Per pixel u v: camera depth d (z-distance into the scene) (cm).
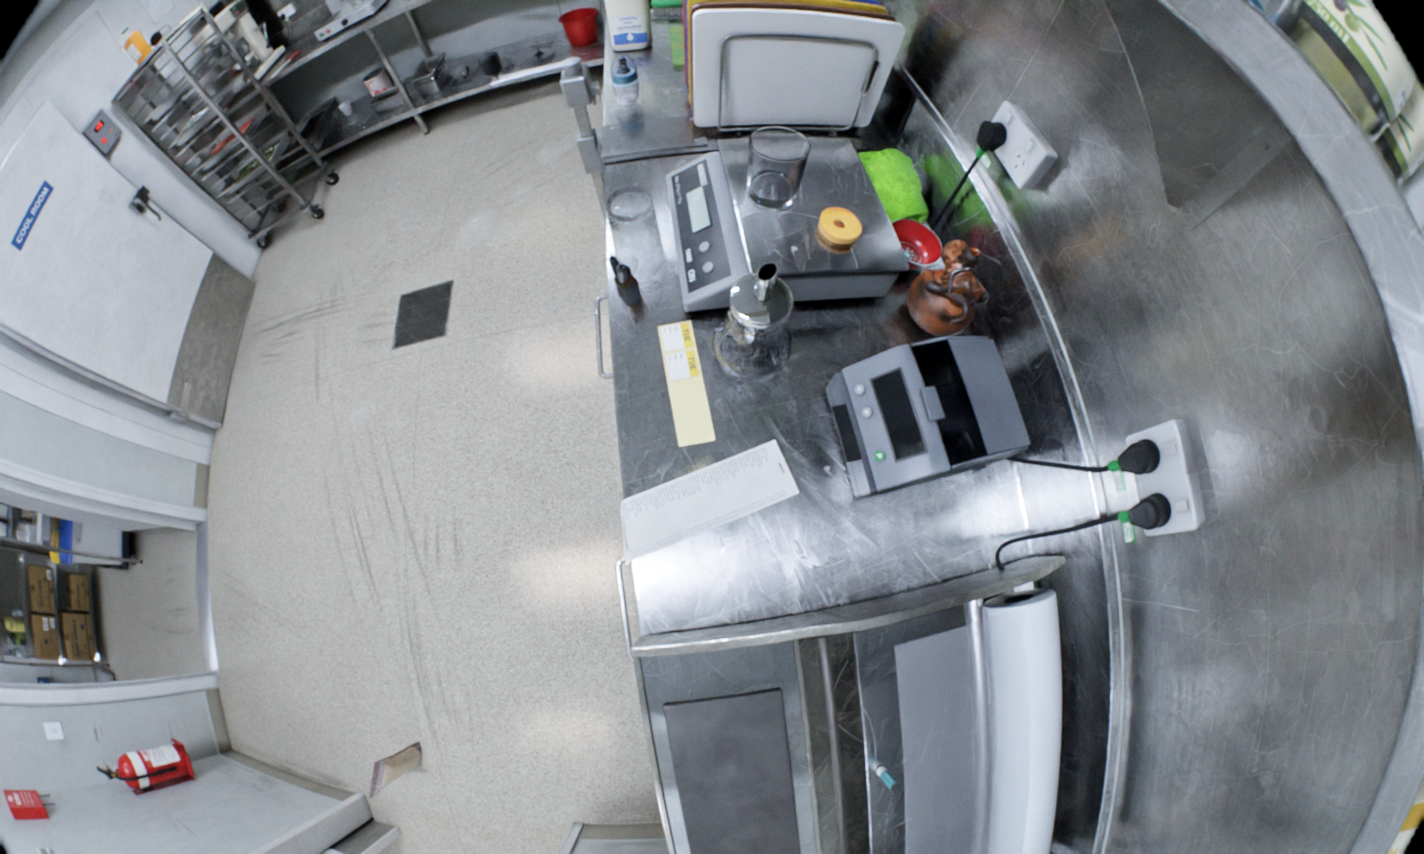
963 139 53.8
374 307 166.6
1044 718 36.9
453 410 154.4
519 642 135.4
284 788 99.6
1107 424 40.5
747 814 39.8
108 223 56.3
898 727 38.9
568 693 131.6
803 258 54.1
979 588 42.3
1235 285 19.4
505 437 151.9
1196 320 25.2
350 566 139.7
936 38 48.2
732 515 56.4
